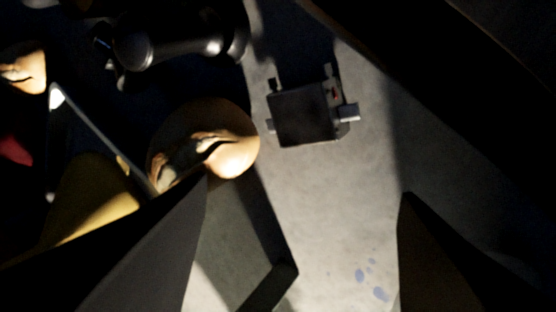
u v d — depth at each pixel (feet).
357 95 0.874
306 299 1.201
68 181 1.381
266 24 0.920
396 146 0.874
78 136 1.497
